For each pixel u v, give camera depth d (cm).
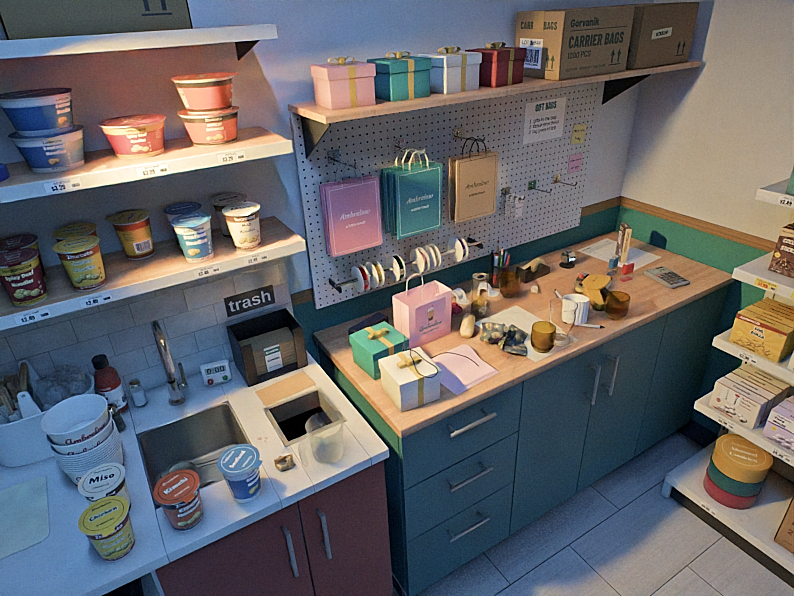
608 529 218.7
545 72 176.9
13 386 137.2
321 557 146.7
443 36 174.6
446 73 155.1
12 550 117.7
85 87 129.8
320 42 154.8
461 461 169.7
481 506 186.8
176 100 141.2
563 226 237.4
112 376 150.8
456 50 162.5
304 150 160.8
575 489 220.2
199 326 166.9
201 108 127.5
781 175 195.7
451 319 195.5
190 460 161.2
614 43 179.1
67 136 114.8
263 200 164.5
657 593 194.7
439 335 184.1
